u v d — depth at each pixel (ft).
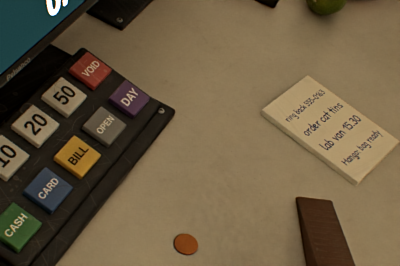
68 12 2.549
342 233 2.594
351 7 3.633
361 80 3.274
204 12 3.342
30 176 2.407
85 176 2.493
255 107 3.004
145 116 2.746
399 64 3.414
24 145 2.464
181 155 2.742
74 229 2.376
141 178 2.627
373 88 3.256
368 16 3.615
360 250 2.636
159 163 2.692
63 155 2.480
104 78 2.751
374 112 3.150
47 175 2.411
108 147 2.597
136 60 3.029
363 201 2.796
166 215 2.545
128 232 2.463
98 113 2.639
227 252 2.500
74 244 2.386
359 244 2.653
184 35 3.204
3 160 2.374
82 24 3.101
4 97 2.680
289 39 3.352
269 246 2.557
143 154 2.704
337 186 2.817
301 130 2.937
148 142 2.697
